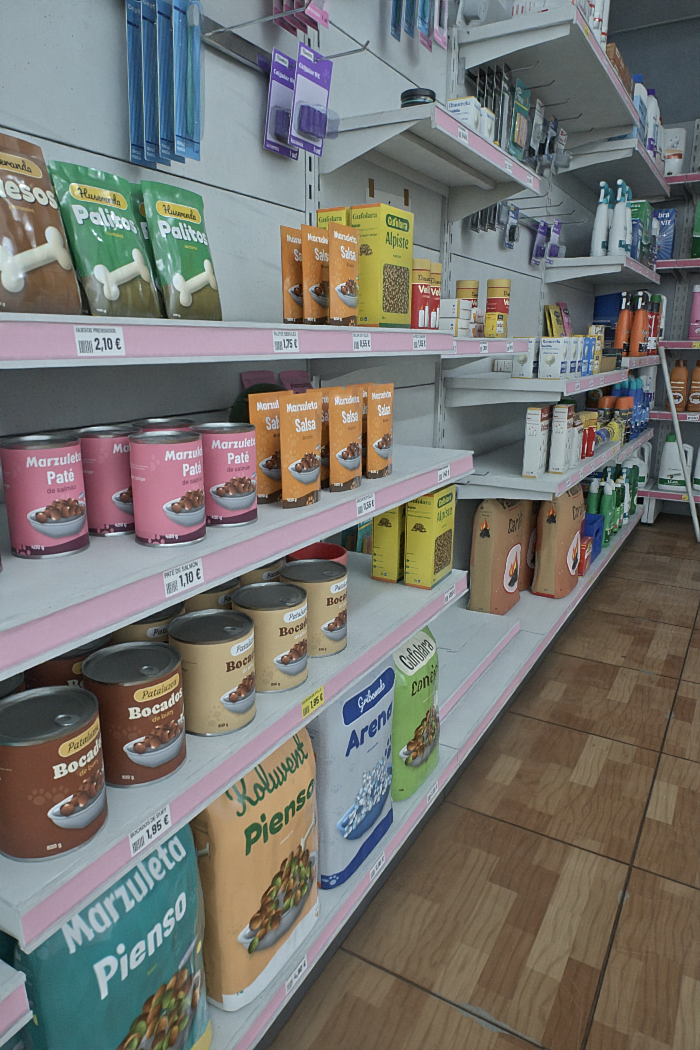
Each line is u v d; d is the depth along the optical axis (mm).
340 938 1166
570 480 2099
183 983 792
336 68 1413
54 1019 655
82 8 896
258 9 1177
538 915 1241
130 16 919
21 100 842
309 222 1401
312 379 1467
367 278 1078
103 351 620
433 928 1213
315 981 1111
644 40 3725
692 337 3536
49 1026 656
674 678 2122
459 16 1688
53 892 589
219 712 801
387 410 1068
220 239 1171
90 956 673
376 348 1051
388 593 1268
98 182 867
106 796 671
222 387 1225
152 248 943
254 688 844
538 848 1405
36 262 741
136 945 709
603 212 2711
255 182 1229
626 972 1130
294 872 969
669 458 3722
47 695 666
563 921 1228
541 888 1302
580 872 1342
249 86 1183
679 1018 1053
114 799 696
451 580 1340
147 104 935
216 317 1024
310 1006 1069
